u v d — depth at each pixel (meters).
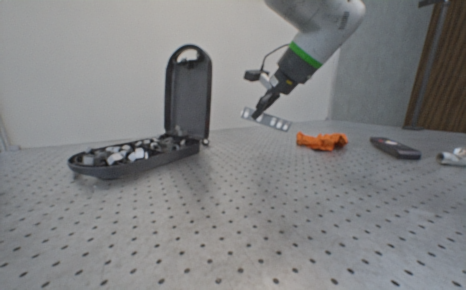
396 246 0.220
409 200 0.313
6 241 0.239
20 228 0.262
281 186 0.368
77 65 0.691
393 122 2.197
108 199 0.330
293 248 0.217
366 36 1.615
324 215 0.276
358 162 0.490
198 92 0.638
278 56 1.063
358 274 0.186
